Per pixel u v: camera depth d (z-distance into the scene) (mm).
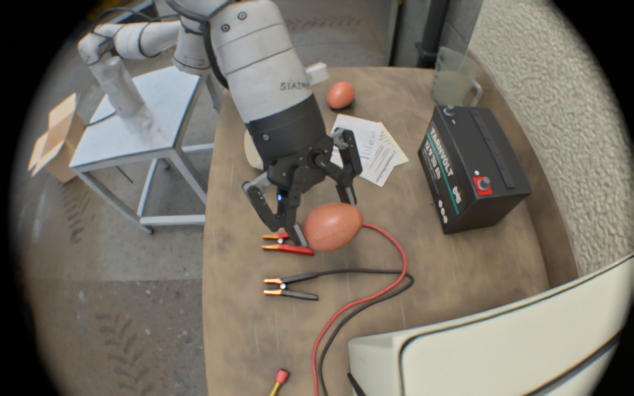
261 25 188
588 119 342
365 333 446
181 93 715
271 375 417
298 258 500
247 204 544
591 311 122
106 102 746
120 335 985
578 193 415
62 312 999
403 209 536
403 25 1198
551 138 476
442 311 456
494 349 121
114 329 994
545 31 371
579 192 412
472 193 388
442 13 732
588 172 375
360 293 473
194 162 1346
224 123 634
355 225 332
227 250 506
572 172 426
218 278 485
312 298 455
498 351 120
